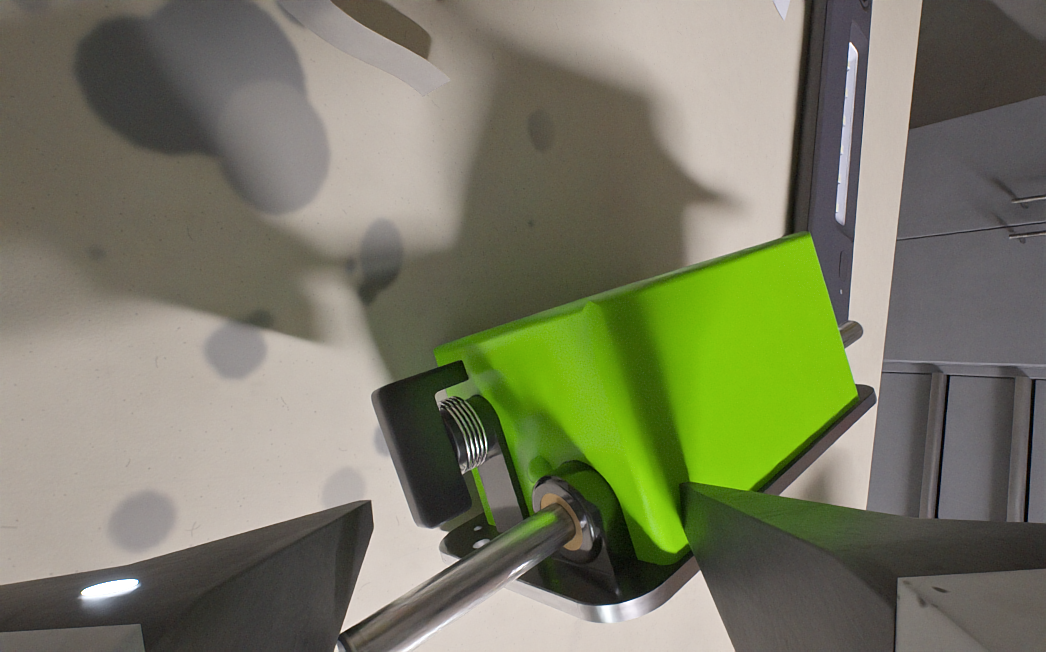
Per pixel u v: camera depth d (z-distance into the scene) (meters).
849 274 0.280
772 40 0.270
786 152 0.281
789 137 0.283
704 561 0.088
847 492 0.335
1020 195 1.158
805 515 0.067
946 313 1.197
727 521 0.077
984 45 1.733
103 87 0.101
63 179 0.098
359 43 0.125
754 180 0.259
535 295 0.171
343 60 0.131
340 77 0.131
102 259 0.102
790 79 0.283
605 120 0.192
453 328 0.152
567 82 0.180
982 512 1.072
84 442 0.101
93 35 0.100
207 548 0.068
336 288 0.131
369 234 0.136
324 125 0.129
